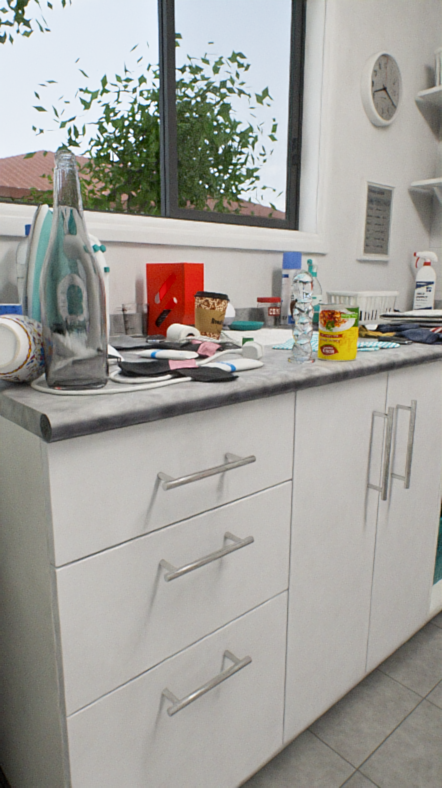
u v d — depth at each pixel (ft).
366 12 6.140
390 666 4.697
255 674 3.105
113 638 2.343
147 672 2.518
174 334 3.832
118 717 2.441
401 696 4.358
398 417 3.741
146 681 2.522
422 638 5.064
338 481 3.357
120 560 2.296
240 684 3.024
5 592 2.656
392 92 6.607
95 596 2.239
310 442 3.086
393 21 6.508
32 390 2.333
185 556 2.557
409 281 7.797
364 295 5.677
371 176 6.737
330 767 3.722
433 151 7.639
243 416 2.666
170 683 2.635
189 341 3.637
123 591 2.336
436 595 4.999
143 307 4.766
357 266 6.860
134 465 2.261
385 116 6.594
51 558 2.109
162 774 2.708
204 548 2.637
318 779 3.633
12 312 2.803
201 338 3.613
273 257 5.784
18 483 2.263
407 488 3.716
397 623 4.304
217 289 5.320
